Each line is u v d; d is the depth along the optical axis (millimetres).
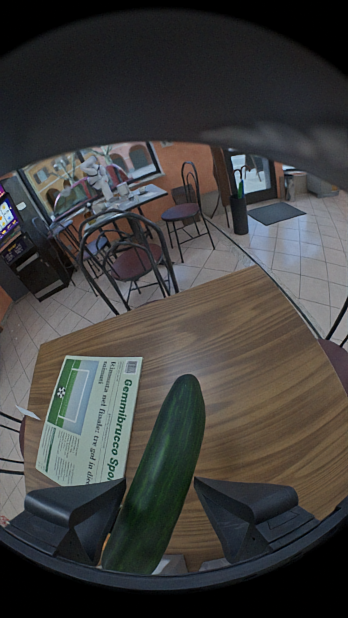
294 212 2050
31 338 1871
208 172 2144
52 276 2180
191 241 2029
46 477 204
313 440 144
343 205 1813
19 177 1674
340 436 120
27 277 2082
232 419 225
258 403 226
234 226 2032
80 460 229
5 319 2549
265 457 164
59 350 454
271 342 283
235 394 250
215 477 169
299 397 201
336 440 120
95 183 1705
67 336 482
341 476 67
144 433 251
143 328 409
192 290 437
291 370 235
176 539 96
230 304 371
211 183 2265
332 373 194
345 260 1210
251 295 366
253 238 1929
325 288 1154
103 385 334
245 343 302
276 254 1629
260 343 290
